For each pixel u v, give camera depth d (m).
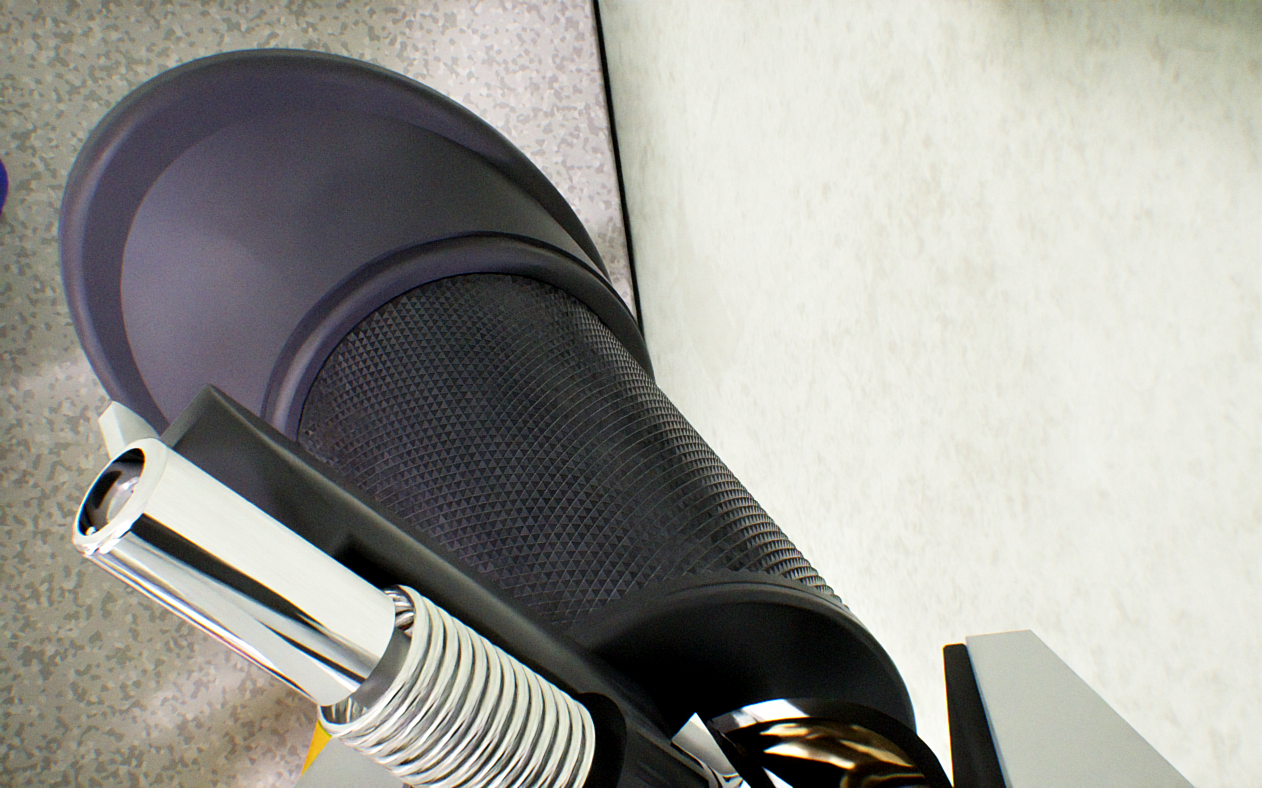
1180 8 0.434
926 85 0.519
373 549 0.168
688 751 0.180
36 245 0.606
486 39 0.665
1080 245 0.470
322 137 0.267
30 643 0.591
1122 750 0.169
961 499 0.520
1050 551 0.489
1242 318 0.425
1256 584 0.428
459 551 0.216
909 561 0.544
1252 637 0.430
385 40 0.653
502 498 0.218
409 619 0.166
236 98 0.264
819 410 0.579
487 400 0.234
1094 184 0.463
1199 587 0.443
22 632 0.590
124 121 0.261
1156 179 0.445
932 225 0.522
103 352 0.271
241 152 0.265
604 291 0.269
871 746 0.192
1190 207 0.436
